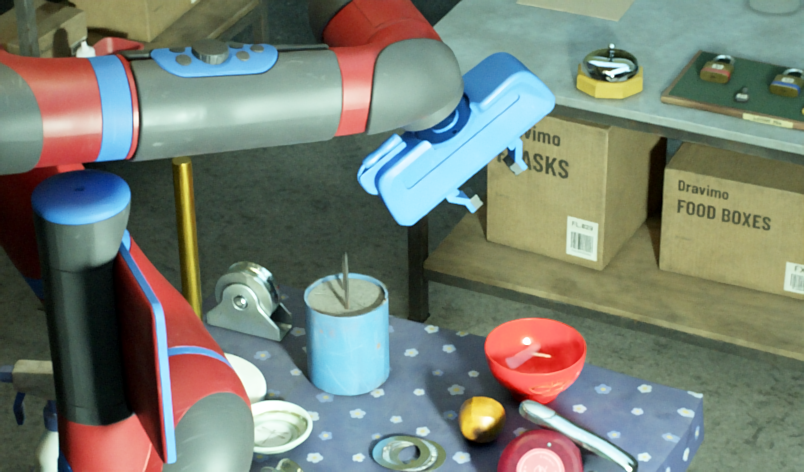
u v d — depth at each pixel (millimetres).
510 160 2151
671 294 3881
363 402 2546
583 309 3876
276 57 1797
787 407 3813
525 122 2111
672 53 3790
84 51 4065
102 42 4299
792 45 3813
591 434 2374
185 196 2399
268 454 2460
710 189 3822
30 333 4043
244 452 1923
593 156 3835
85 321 1797
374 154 2073
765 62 3729
